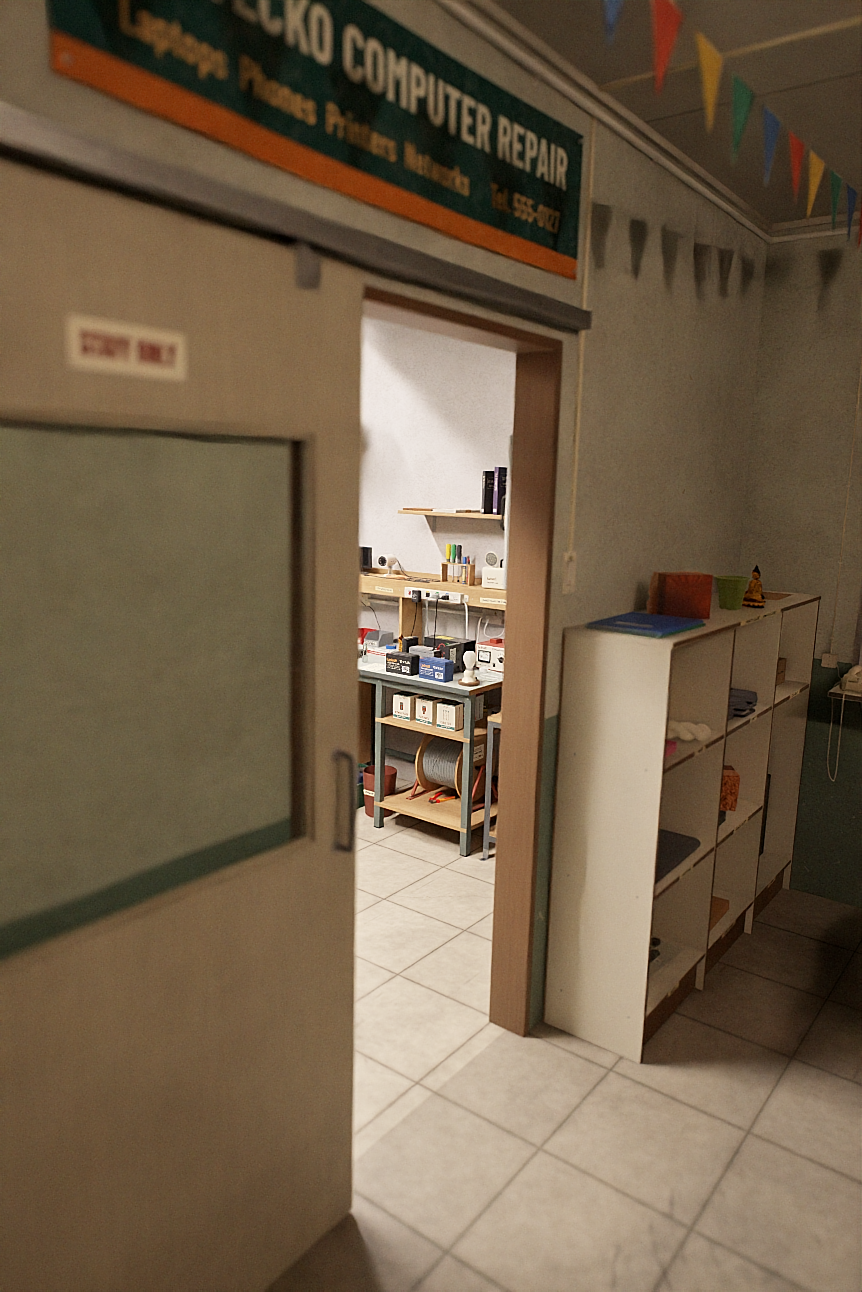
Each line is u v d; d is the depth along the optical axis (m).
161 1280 1.621
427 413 4.663
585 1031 2.736
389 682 4.201
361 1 1.665
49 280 1.221
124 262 1.306
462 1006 2.898
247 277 1.486
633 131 2.568
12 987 1.312
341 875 1.880
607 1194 2.145
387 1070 2.574
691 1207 2.113
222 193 1.416
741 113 1.785
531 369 2.434
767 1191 2.167
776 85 2.316
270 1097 1.792
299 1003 1.825
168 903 1.526
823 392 3.501
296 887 1.773
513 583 2.556
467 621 4.677
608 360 2.625
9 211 1.167
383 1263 1.940
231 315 1.470
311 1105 1.898
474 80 1.957
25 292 1.197
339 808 1.847
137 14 1.315
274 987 1.760
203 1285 1.709
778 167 2.904
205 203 1.391
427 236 1.909
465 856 4.050
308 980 1.839
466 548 4.622
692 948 3.025
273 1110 1.804
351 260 1.730
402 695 4.227
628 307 2.682
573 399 2.492
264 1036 1.755
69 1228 1.447
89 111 1.284
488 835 4.018
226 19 1.435
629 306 2.687
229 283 1.459
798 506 3.611
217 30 1.424
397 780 5.063
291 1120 1.853
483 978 3.065
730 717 3.015
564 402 2.455
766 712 3.213
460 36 1.911
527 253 2.197
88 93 1.280
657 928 3.100
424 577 4.753
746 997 2.993
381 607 5.023
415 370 4.674
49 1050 1.375
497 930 2.750
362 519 5.026
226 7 1.433
